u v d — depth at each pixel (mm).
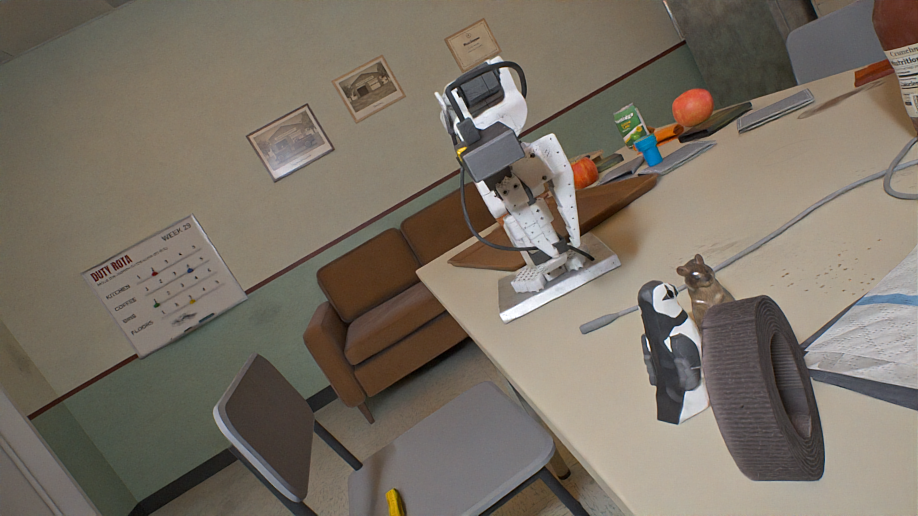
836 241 411
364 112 3269
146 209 3084
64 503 2800
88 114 2995
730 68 3275
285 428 922
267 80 3166
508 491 837
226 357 3223
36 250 2989
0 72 2900
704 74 3504
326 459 2526
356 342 2550
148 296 3101
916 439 225
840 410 260
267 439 817
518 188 424
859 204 448
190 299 3146
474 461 952
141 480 3175
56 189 2989
